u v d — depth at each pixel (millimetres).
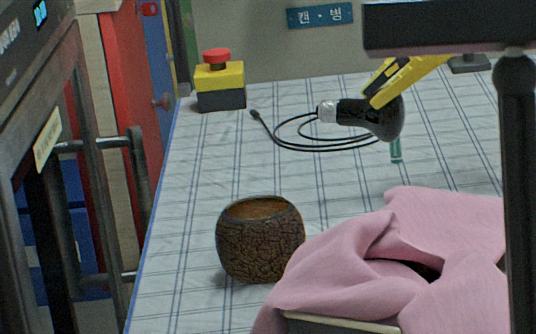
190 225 1376
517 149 730
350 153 1559
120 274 1746
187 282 1235
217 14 2999
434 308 923
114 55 1729
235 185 1484
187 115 1768
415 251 1031
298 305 976
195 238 1340
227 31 3017
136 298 1209
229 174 1522
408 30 698
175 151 1621
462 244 1129
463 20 696
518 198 737
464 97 1743
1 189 685
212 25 3007
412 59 1386
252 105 1788
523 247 754
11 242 695
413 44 698
